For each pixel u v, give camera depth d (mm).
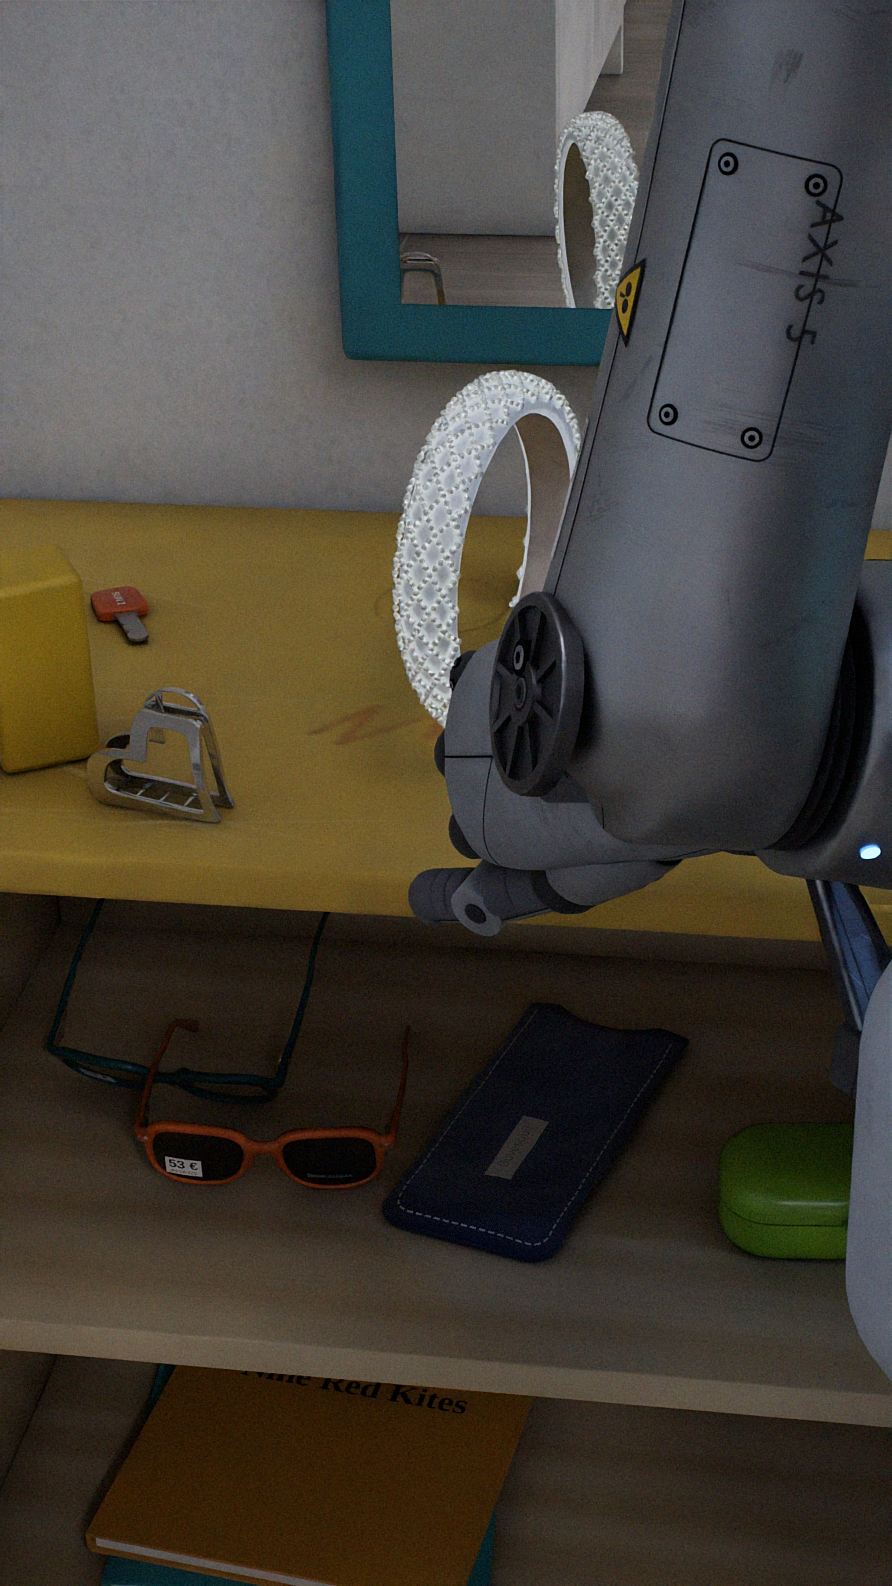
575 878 722
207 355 1197
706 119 490
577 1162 1144
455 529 920
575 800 694
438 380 1185
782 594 511
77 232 1177
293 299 1176
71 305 1195
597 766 533
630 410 512
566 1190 1128
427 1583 1207
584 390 1176
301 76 1124
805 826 549
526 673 538
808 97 479
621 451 515
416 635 930
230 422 1212
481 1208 1115
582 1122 1170
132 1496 1263
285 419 1207
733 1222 1090
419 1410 1311
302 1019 1192
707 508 506
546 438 1002
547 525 1032
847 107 479
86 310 1195
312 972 1201
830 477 506
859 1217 397
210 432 1216
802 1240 1082
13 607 957
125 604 1116
